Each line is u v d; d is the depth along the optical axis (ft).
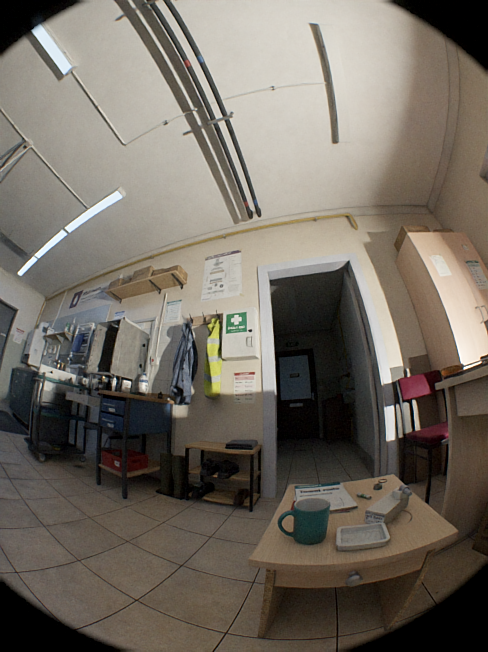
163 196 6.571
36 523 0.981
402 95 2.182
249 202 6.938
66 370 7.441
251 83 3.071
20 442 3.649
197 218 7.627
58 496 2.069
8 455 2.413
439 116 2.095
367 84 2.358
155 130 4.245
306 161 5.240
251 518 2.875
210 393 5.203
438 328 3.514
